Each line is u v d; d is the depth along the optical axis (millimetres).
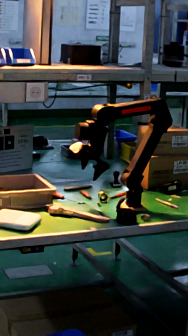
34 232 1993
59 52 9152
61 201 2355
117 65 2844
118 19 2967
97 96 6237
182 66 3076
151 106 2210
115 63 3008
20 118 9143
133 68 2719
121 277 3562
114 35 2979
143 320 3035
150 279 3550
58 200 2366
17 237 1937
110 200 2400
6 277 3477
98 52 2788
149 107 2209
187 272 3297
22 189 2450
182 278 3580
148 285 3464
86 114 9571
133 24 9524
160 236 4298
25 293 2920
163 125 2228
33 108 9201
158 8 9737
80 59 2760
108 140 3106
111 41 2993
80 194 2463
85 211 2244
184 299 3295
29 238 1950
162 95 3172
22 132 2771
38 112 9237
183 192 2565
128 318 2445
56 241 1993
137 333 2898
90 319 2423
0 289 3312
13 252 3866
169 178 2607
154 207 2334
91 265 3723
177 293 3369
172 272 3258
